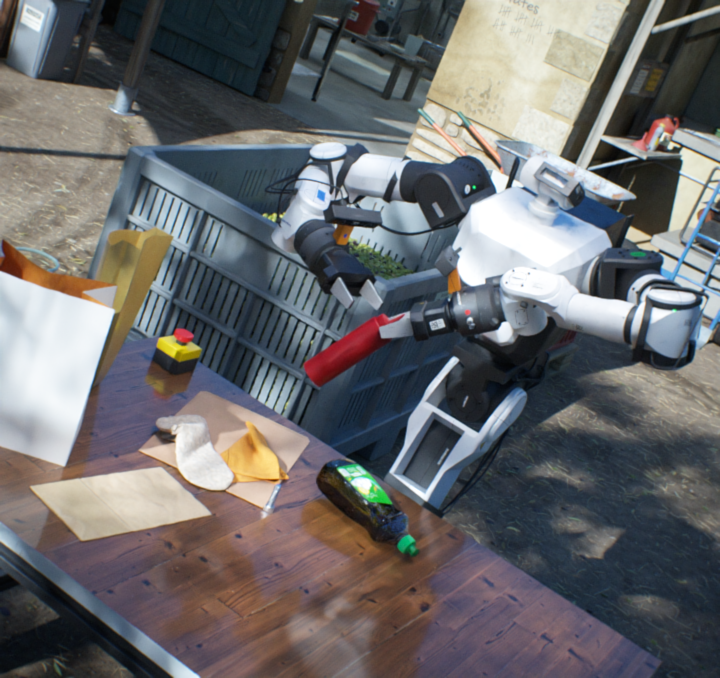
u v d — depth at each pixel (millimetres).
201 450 2296
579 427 5369
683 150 9094
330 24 11585
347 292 2264
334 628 1949
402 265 4708
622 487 4925
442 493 2602
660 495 5000
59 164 6006
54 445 2074
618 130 9111
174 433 2265
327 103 10153
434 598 2147
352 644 1927
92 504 2008
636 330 2058
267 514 2196
